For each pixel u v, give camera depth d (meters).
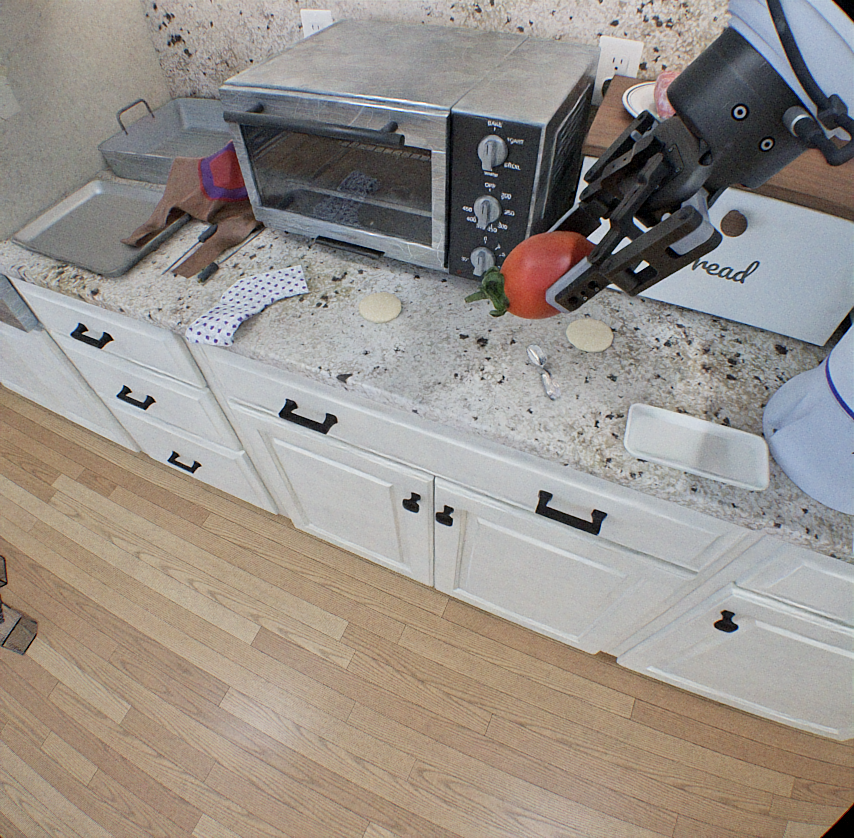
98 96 1.023
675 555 0.686
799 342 0.689
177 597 1.416
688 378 0.655
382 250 0.765
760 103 0.210
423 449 0.758
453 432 0.699
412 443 0.758
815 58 0.182
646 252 0.253
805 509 0.535
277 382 0.792
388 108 0.586
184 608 1.396
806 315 0.646
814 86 0.185
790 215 0.561
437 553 1.074
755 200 0.568
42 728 1.194
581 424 0.618
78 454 1.728
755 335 0.699
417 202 0.876
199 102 1.134
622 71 0.770
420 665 1.290
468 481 0.774
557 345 0.699
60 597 1.416
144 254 0.859
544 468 0.669
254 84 0.653
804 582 0.604
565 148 0.682
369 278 0.802
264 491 1.297
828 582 0.582
